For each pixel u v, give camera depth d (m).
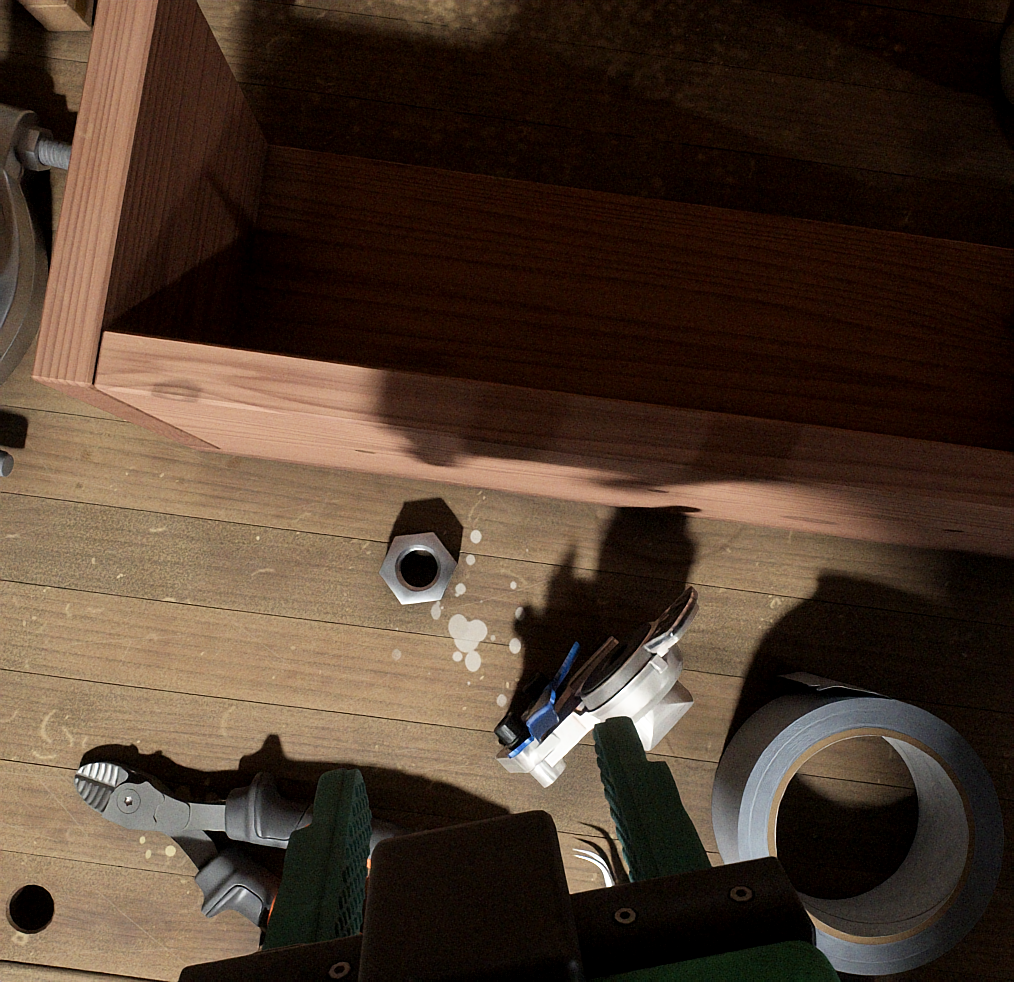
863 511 0.327
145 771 0.422
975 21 0.458
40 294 0.430
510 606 0.431
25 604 0.427
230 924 0.418
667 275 0.426
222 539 0.431
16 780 0.421
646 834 0.205
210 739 0.424
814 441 0.280
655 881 0.172
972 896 0.382
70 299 0.278
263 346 0.420
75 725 0.423
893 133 0.452
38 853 0.418
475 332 0.422
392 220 0.425
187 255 0.342
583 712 0.378
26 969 0.415
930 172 0.451
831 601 0.435
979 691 0.433
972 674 0.434
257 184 0.416
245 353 0.278
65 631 0.426
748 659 0.432
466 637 0.430
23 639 0.425
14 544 0.428
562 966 0.130
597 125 0.449
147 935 0.417
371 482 0.434
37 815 0.420
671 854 0.197
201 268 0.358
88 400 0.307
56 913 0.417
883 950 0.379
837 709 0.386
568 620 0.431
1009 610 0.436
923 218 0.450
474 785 0.425
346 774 0.250
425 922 0.140
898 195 0.450
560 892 0.142
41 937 0.416
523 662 0.429
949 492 0.280
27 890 0.434
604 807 0.425
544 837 0.154
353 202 0.426
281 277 0.422
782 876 0.168
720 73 0.453
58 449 0.432
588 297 0.425
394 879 0.150
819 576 0.435
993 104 0.455
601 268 0.426
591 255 0.426
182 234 0.334
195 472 0.433
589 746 0.427
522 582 0.432
